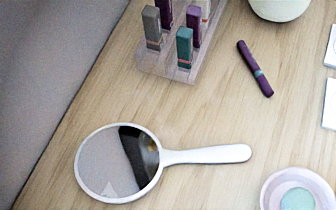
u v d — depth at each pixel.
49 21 0.430
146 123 0.523
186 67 0.550
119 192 0.464
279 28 0.627
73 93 0.532
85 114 0.521
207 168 0.501
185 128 0.525
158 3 0.512
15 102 0.411
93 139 0.493
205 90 0.557
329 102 0.559
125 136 0.499
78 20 0.491
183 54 0.525
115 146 0.491
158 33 0.508
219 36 0.607
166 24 0.544
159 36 0.516
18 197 0.461
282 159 0.517
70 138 0.502
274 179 0.483
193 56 0.584
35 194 0.464
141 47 0.582
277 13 0.582
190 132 0.523
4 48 0.371
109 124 0.505
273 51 0.603
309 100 0.566
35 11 0.401
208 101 0.549
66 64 0.492
